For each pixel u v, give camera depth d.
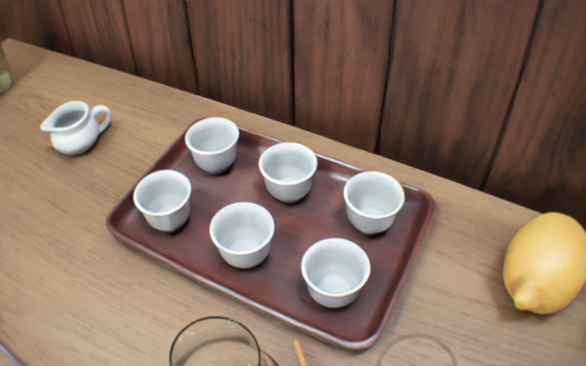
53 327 0.363
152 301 0.387
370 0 0.425
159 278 0.402
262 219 0.400
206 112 0.550
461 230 0.438
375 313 0.374
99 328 0.366
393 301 0.365
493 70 0.413
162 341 0.362
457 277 0.403
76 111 0.512
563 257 0.331
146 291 0.393
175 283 0.399
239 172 0.479
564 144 0.423
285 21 0.484
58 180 0.478
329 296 0.346
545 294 0.335
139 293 0.391
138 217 0.439
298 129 0.531
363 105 0.513
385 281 0.396
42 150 0.510
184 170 0.480
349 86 0.504
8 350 0.337
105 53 0.656
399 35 0.436
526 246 0.351
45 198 0.461
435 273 0.407
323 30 0.471
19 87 0.598
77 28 0.648
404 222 0.437
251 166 0.484
